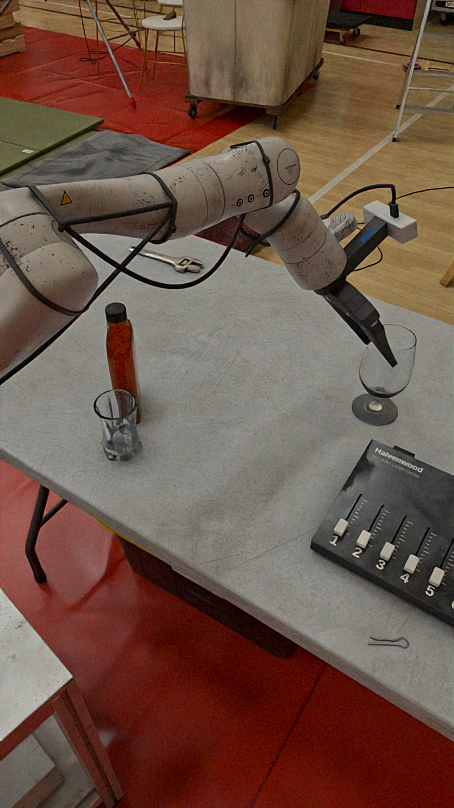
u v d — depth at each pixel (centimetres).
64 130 380.7
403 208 321.7
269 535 84.4
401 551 79.0
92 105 433.8
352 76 496.9
